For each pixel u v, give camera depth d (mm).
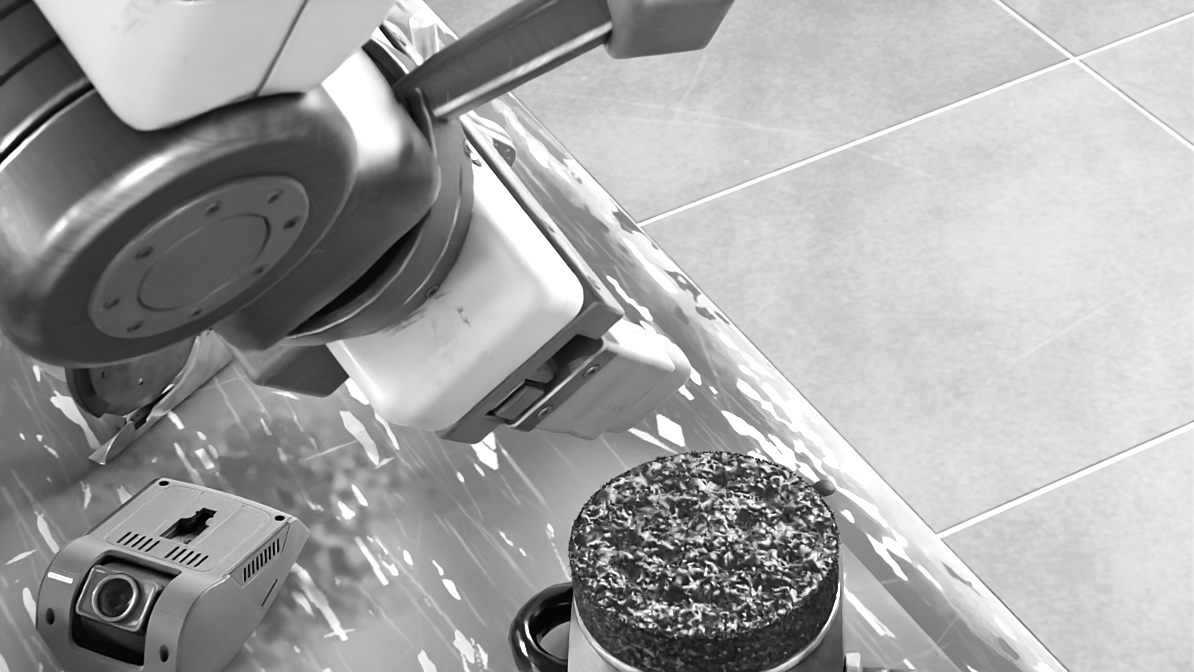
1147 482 2059
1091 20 2588
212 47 405
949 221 2346
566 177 1101
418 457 967
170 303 454
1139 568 1985
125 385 968
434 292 541
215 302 465
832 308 2260
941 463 2093
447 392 547
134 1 393
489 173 565
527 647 848
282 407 995
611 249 1059
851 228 2348
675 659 800
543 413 591
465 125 587
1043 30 2580
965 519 2040
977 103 2489
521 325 542
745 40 2607
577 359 584
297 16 413
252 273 464
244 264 459
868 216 2361
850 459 948
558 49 520
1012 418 2130
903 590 894
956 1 2634
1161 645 1921
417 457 967
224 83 416
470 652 886
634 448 962
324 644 894
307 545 933
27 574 933
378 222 493
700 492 843
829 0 2654
